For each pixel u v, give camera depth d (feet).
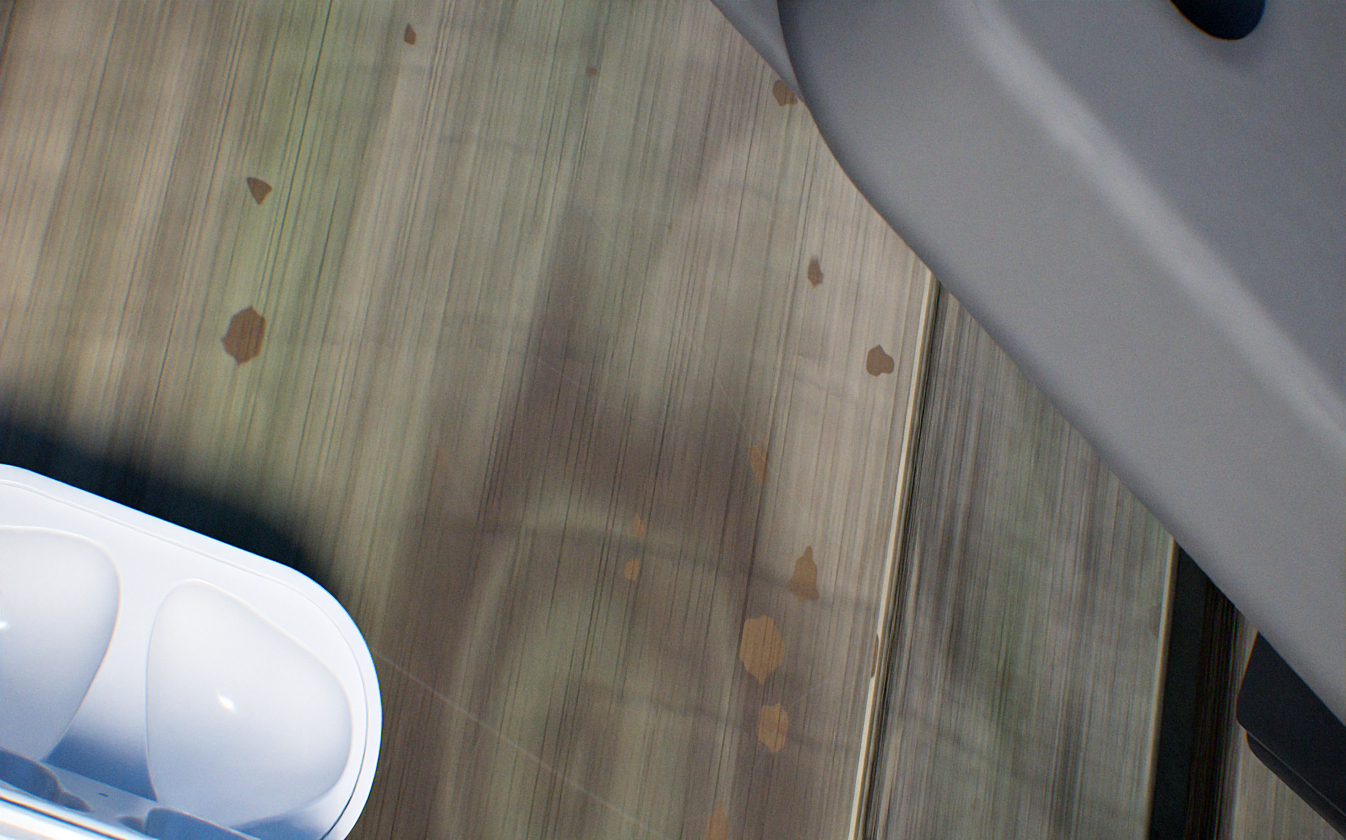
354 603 0.962
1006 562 2.157
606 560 0.992
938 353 2.196
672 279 1.027
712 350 1.025
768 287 1.038
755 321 1.033
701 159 1.044
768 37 0.183
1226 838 2.159
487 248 1.010
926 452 2.170
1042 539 2.171
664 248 1.030
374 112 1.011
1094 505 2.192
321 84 1.008
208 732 0.919
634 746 0.977
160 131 0.986
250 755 0.920
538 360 1.004
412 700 0.959
